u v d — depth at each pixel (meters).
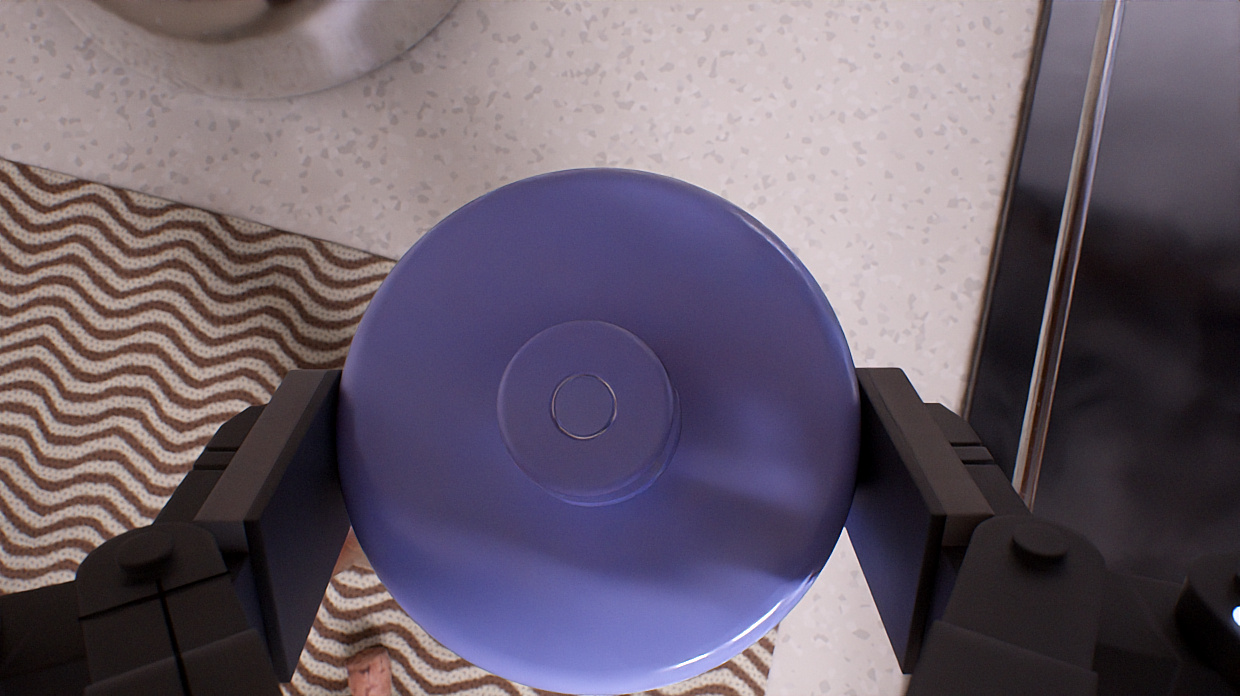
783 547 0.117
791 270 0.122
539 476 0.103
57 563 0.354
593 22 0.396
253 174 0.383
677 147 0.387
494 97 0.390
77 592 0.084
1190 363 0.369
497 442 0.120
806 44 0.396
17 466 0.360
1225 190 0.381
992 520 0.096
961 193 0.386
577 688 0.116
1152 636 0.088
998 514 0.105
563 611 0.117
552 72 0.392
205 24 0.335
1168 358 0.369
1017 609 0.084
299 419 0.114
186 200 0.381
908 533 0.105
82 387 0.366
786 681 0.353
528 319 0.122
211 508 0.098
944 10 0.399
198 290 0.373
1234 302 0.373
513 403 0.104
